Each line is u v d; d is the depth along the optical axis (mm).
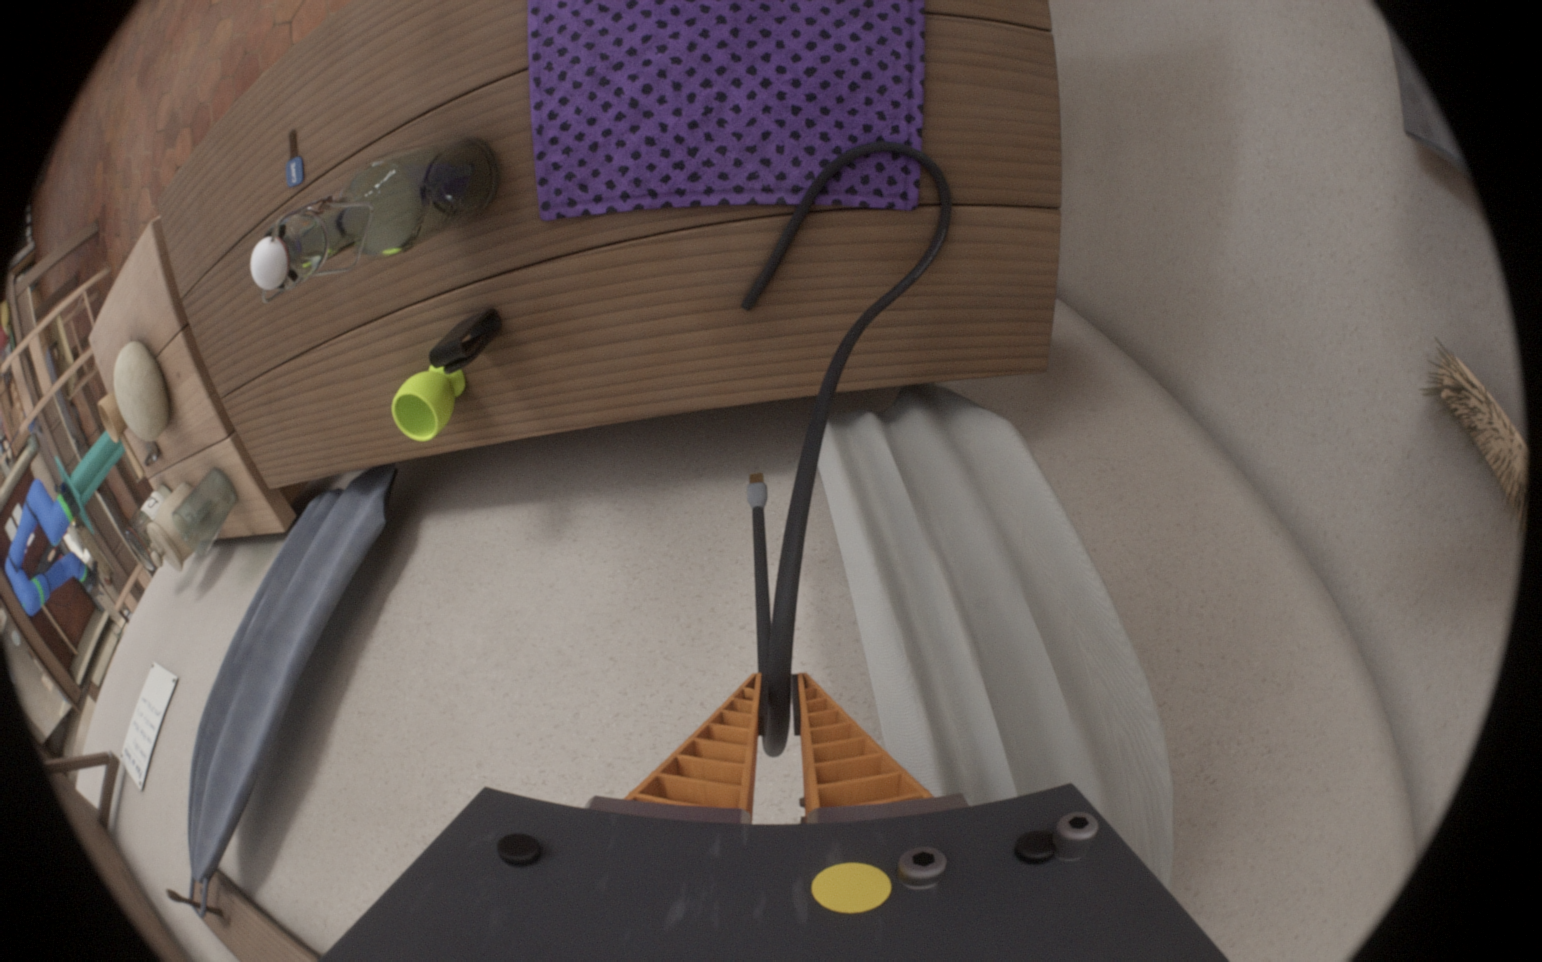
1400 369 135
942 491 367
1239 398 386
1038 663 239
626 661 365
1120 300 603
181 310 307
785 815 260
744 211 331
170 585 486
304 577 377
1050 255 344
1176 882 147
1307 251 226
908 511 347
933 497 372
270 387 381
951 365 408
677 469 543
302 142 240
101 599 777
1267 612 264
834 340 394
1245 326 354
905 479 378
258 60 525
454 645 386
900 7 231
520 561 464
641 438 599
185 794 185
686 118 285
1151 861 137
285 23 490
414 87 241
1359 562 199
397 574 464
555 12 225
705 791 92
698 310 376
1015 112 276
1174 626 293
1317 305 233
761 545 295
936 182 310
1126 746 195
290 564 394
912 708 238
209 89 484
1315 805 118
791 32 248
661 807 78
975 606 292
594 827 58
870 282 365
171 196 205
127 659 316
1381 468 173
